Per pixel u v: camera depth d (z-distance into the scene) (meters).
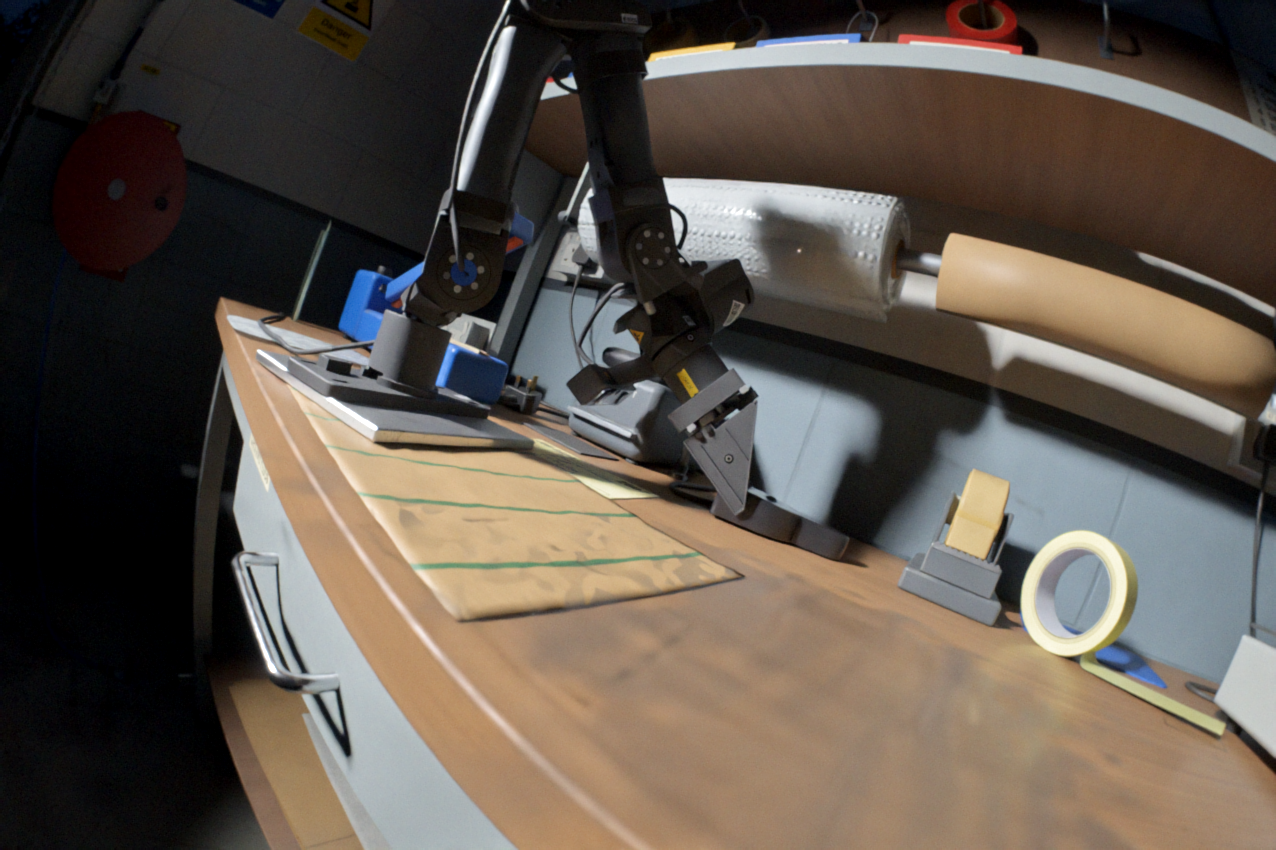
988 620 0.339
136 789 0.400
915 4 0.621
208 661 0.657
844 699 0.165
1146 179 0.301
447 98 1.265
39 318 0.576
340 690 0.194
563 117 0.770
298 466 0.206
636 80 0.404
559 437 0.579
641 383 0.603
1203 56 0.282
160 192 0.664
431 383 0.392
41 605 0.546
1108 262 0.462
